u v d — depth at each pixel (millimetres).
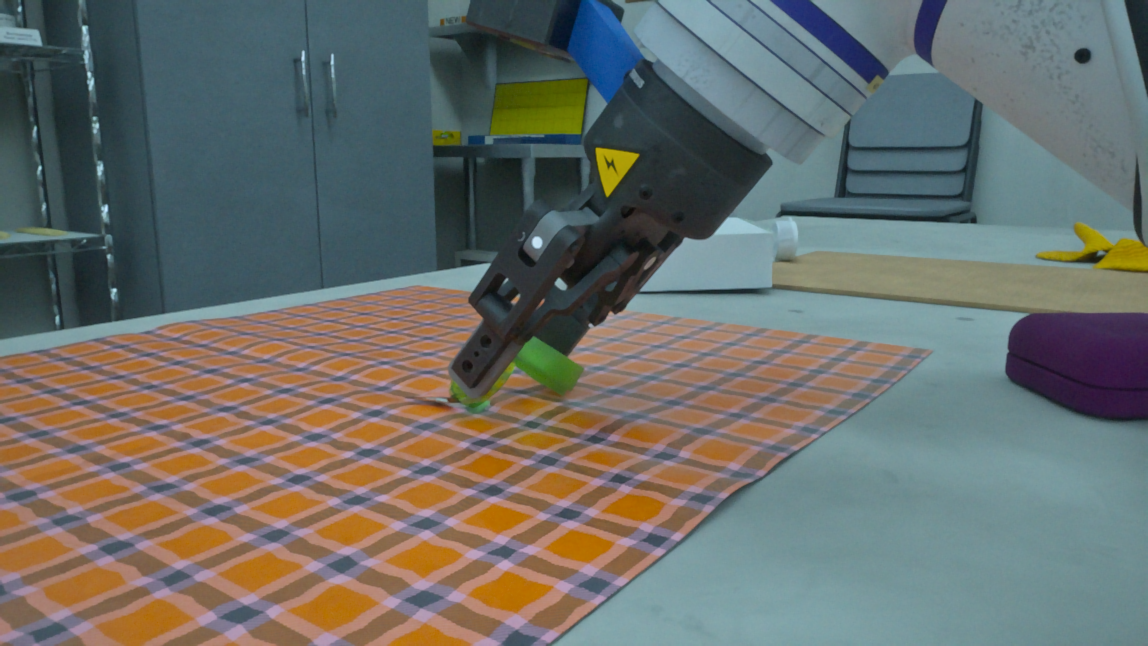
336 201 2350
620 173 347
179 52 1938
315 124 2264
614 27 378
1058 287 759
